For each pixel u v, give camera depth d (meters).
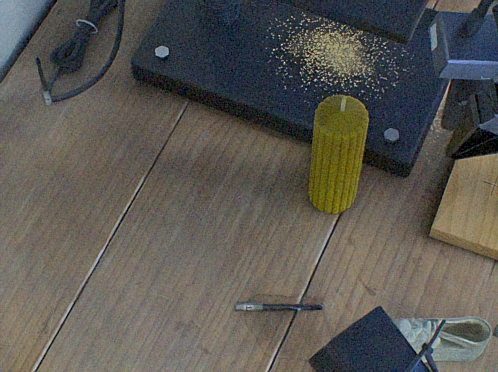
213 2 1.139
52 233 1.087
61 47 1.187
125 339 1.029
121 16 1.082
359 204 1.103
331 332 1.031
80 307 1.046
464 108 0.814
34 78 1.185
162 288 1.056
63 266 1.069
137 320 1.039
